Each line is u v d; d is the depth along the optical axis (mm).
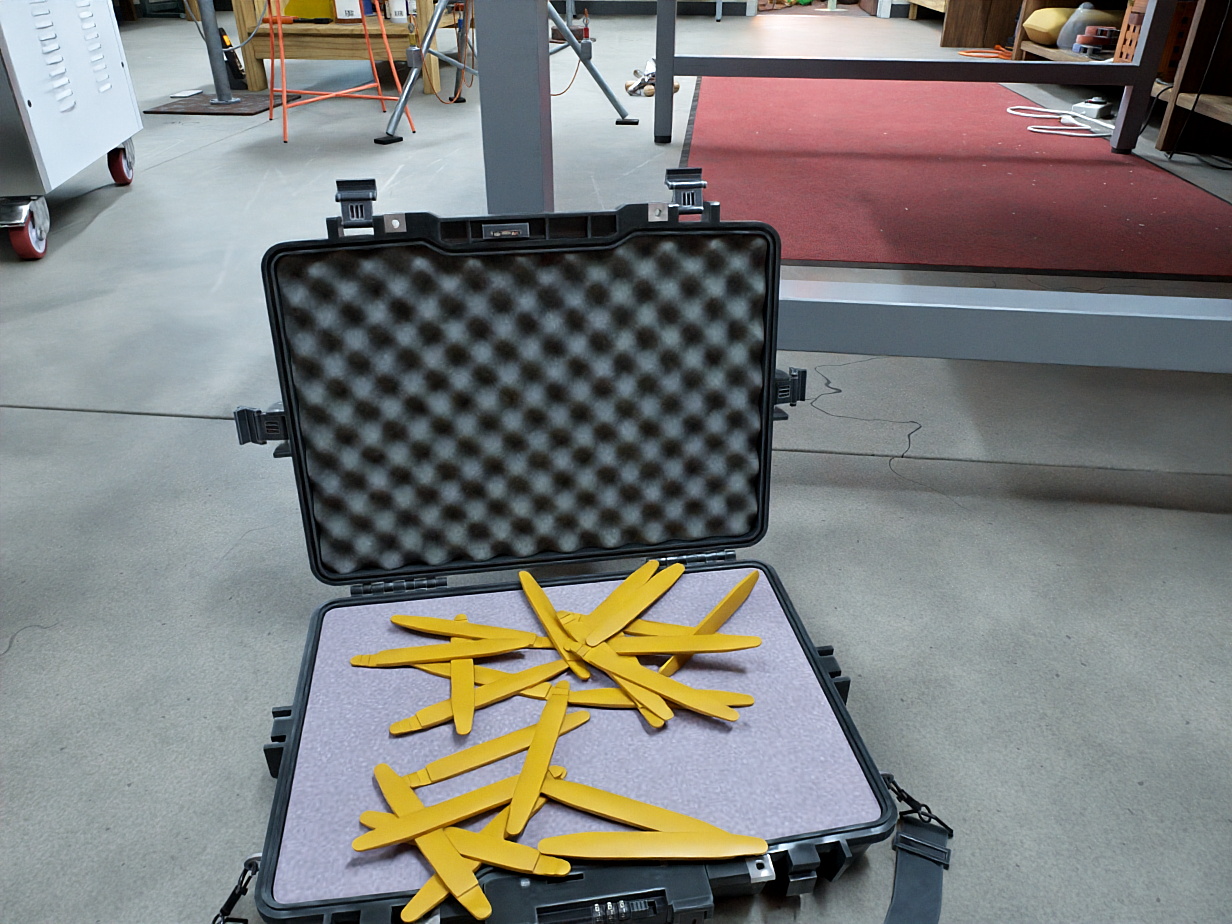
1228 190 2014
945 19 4705
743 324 658
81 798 576
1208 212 1826
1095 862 537
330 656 623
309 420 635
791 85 3423
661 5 2283
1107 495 896
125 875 528
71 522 850
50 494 892
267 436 647
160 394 1090
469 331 630
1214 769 598
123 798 576
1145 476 928
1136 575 782
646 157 2294
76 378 1129
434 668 608
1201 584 772
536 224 614
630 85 3252
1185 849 545
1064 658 691
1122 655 694
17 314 1323
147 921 503
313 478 649
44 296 1390
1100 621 729
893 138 2501
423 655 613
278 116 2824
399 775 534
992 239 1651
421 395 638
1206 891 521
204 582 771
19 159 1475
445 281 612
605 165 2210
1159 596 757
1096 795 580
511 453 670
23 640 706
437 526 676
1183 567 793
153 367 1159
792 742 557
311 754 548
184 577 777
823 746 554
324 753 548
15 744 614
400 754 548
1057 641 708
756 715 577
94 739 618
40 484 909
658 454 684
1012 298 751
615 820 500
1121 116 2300
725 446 693
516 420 656
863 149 2366
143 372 1145
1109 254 1574
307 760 544
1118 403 1075
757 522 719
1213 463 952
